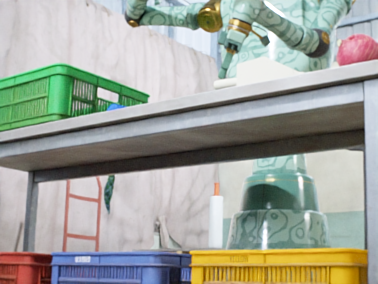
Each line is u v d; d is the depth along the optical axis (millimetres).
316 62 2144
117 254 1681
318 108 1388
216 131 1810
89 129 1809
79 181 5714
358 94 1334
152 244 6345
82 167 2370
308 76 1387
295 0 2177
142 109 1666
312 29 1959
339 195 6465
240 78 1563
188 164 2073
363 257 1360
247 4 1775
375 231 1253
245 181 2177
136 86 6508
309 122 1684
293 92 1434
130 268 1656
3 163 2393
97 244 4808
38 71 2004
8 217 5082
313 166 6703
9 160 2330
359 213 6300
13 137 1977
